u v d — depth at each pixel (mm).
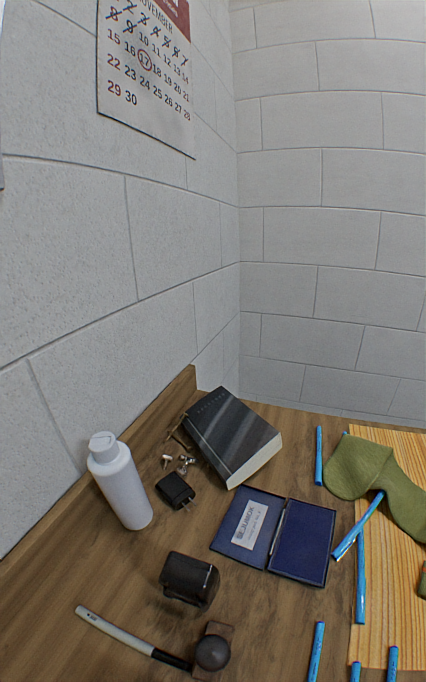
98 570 220
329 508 278
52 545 214
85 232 265
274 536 258
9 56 111
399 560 196
